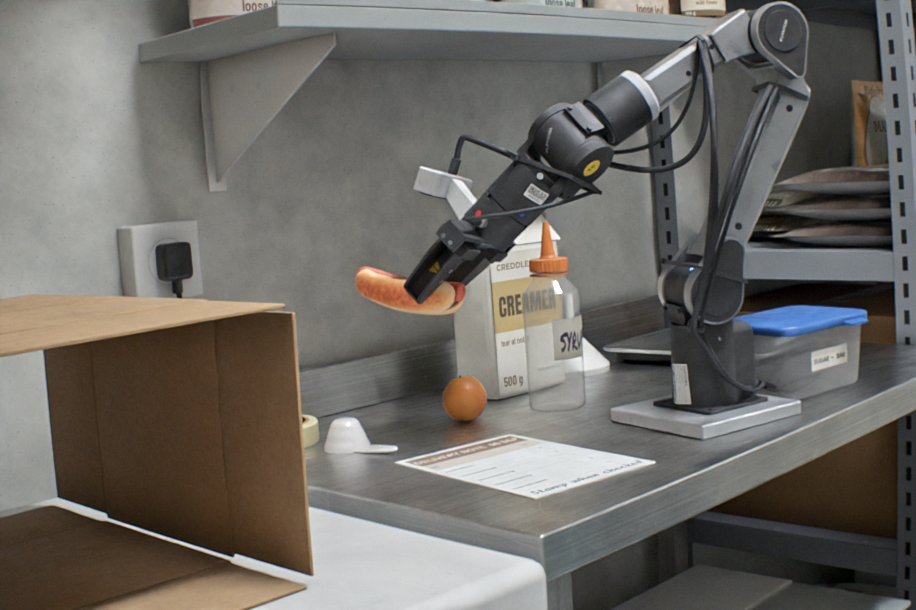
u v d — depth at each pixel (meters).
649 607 1.684
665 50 1.670
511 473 1.126
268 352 0.857
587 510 0.992
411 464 1.190
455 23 1.259
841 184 1.737
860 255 1.690
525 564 0.873
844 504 1.804
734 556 2.153
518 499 1.042
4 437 1.204
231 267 1.399
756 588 1.714
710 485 1.094
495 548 0.972
